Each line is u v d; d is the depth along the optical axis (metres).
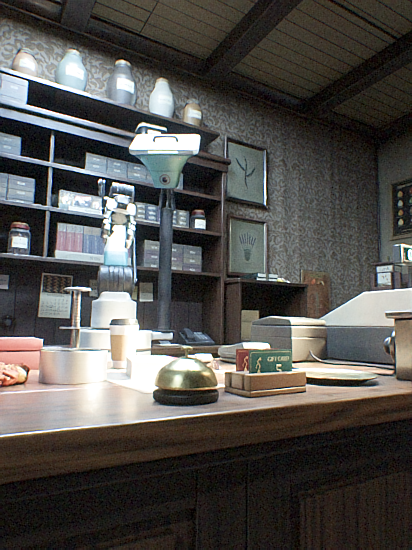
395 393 0.598
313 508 0.544
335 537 0.559
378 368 0.976
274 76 3.129
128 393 0.558
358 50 2.821
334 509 0.563
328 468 0.561
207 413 0.438
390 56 2.745
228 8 2.470
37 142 2.361
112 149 2.459
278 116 3.379
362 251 3.754
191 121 2.714
